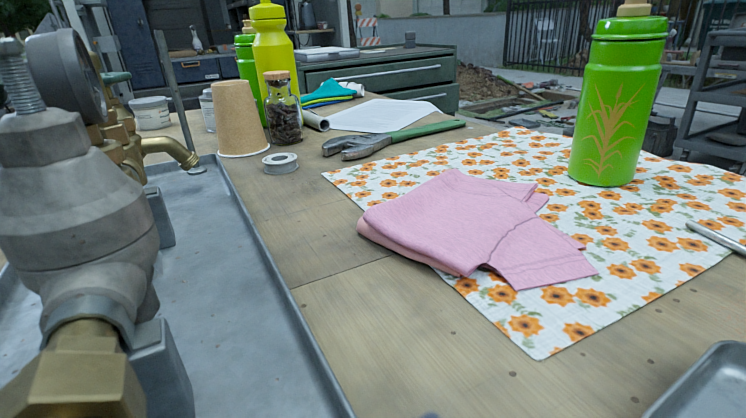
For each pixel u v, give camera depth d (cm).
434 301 30.4
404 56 173.5
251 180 56.0
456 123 73.7
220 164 55.9
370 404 22.6
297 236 40.7
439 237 34.7
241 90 63.2
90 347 15.6
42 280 19.7
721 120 362.1
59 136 19.1
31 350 27.5
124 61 356.0
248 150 66.0
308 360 25.1
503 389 23.0
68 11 238.6
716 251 33.7
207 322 29.1
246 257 36.9
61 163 19.2
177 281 34.0
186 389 21.5
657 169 50.1
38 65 25.3
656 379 23.0
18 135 18.0
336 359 25.8
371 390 23.5
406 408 22.3
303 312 30.1
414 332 27.5
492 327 27.5
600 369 23.9
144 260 22.4
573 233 37.8
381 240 37.2
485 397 22.6
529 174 51.1
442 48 188.7
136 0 342.0
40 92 25.7
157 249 23.7
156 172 57.9
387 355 25.8
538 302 29.4
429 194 42.3
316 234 40.9
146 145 47.6
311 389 23.3
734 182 45.0
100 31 327.3
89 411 13.2
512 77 648.6
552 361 24.6
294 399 22.8
